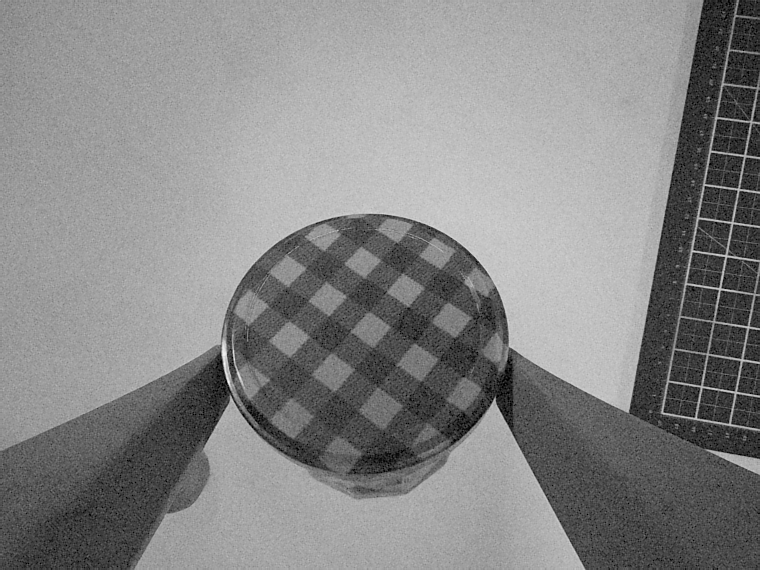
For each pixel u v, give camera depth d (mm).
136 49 441
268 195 436
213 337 444
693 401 410
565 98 413
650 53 406
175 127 440
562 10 411
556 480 100
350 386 125
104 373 453
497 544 430
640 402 413
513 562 429
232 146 437
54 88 448
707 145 402
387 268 143
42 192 452
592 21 409
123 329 450
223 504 448
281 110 432
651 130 408
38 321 457
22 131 452
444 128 422
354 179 429
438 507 433
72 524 67
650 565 67
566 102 413
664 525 66
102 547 74
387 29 423
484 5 416
